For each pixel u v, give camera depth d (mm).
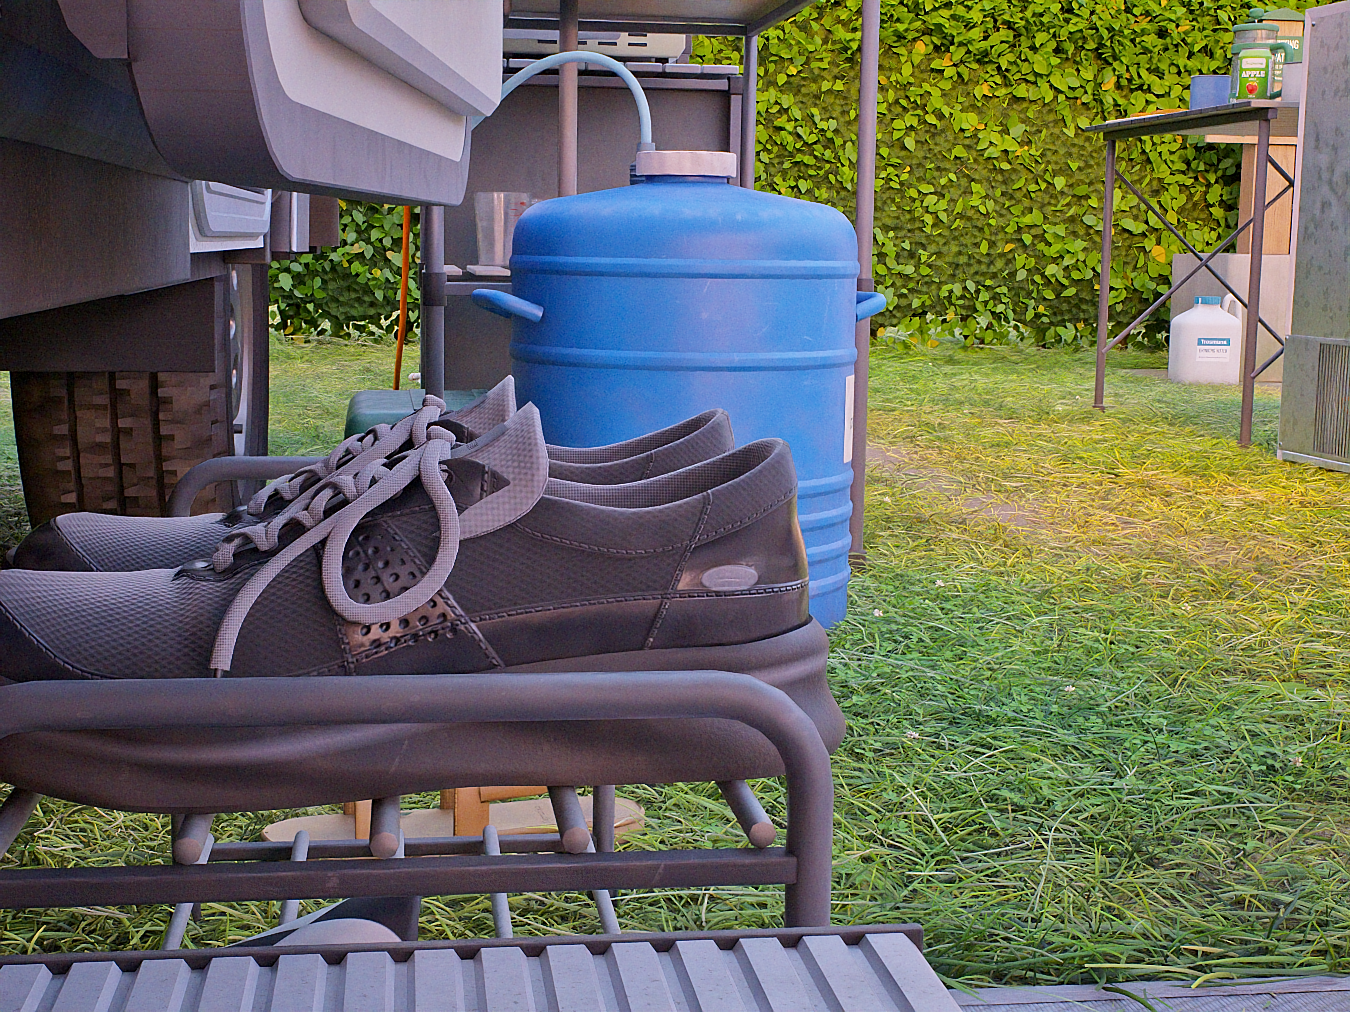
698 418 770
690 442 726
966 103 6329
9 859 1229
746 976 459
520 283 1913
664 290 1804
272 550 592
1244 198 6240
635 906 1111
